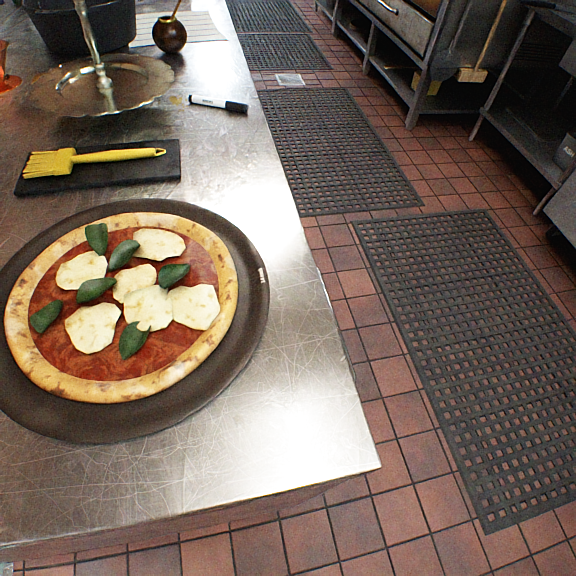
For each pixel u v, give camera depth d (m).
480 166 2.322
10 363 0.391
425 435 1.268
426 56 2.081
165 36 0.847
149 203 0.553
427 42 2.044
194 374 0.403
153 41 0.954
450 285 1.691
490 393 1.381
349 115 2.572
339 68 3.062
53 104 0.633
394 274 1.701
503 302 1.649
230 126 0.713
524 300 1.667
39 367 0.374
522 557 1.054
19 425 0.354
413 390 1.371
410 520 1.103
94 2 0.972
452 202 2.066
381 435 1.259
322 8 3.763
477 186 2.184
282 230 0.549
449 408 1.329
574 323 1.615
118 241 0.499
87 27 0.608
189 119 0.719
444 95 2.565
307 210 1.916
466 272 1.743
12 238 0.501
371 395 1.344
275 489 0.342
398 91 2.558
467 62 2.125
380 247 1.798
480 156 2.397
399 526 1.091
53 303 0.427
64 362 0.389
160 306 0.433
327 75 2.955
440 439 1.263
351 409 0.394
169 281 0.447
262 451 0.362
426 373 1.413
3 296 0.441
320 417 0.387
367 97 2.768
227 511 0.428
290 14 3.868
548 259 1.854
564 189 1.674
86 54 0.879
